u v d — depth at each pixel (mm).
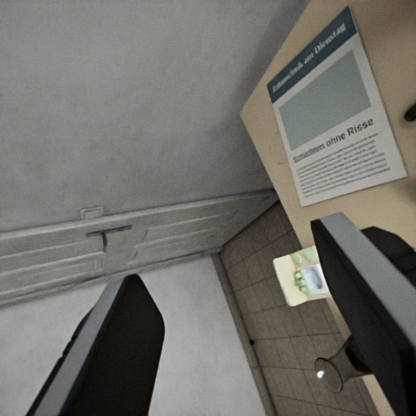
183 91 654
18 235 999
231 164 1082
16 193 805
